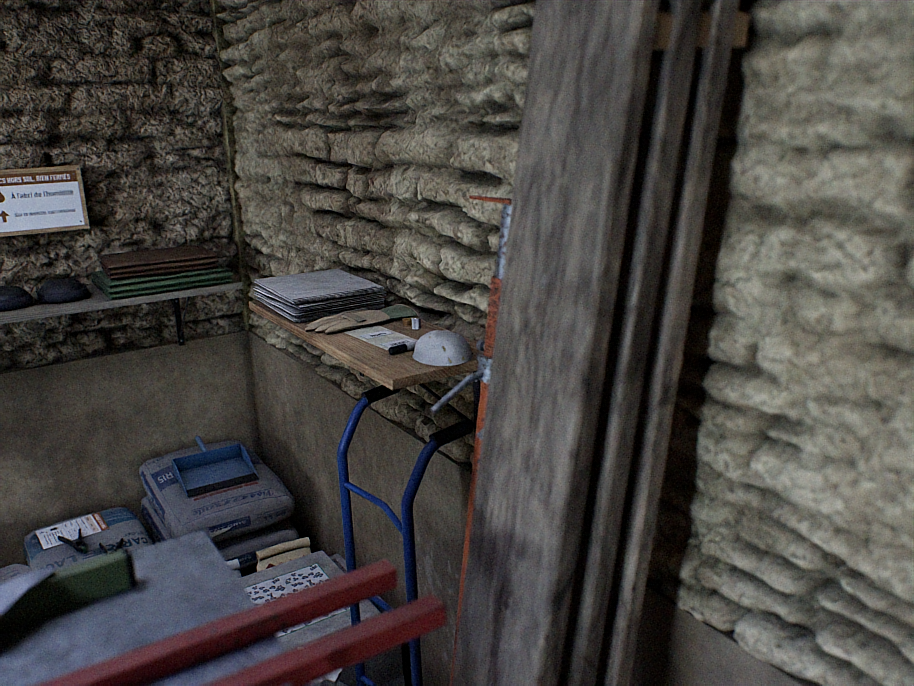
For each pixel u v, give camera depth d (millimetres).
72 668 876
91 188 2680
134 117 2696
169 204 2808
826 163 974
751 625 1196
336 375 2433
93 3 2550
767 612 1204
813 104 976
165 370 2917
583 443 1017
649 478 1101
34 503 2770
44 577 963
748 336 1123
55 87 2533
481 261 1659
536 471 1071
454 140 1694
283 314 1919
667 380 1074
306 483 2809
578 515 1044
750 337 1122
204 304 2971
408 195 1854
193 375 2979
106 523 2753
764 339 1090
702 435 1218
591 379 998
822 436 1051
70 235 2685
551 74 1028
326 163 2248
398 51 1801
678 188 1029
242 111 2780
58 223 2596
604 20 946
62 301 2440
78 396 2767
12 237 2599
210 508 2513
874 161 926
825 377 1024
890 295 952
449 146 1701
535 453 1072
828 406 1035
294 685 832
